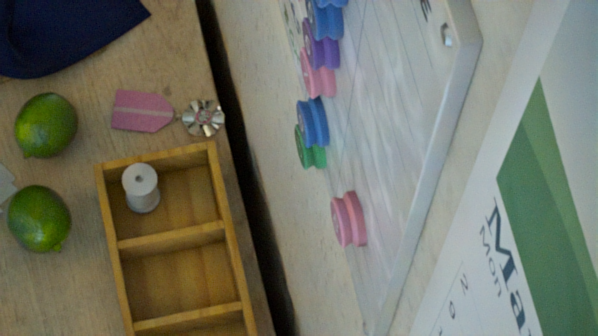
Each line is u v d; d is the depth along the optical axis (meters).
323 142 0.727
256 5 0.987
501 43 0.409
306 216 0.959
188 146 1.201
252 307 1.194
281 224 1.133
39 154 1.205
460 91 0.458
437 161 0.512
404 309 0.661
